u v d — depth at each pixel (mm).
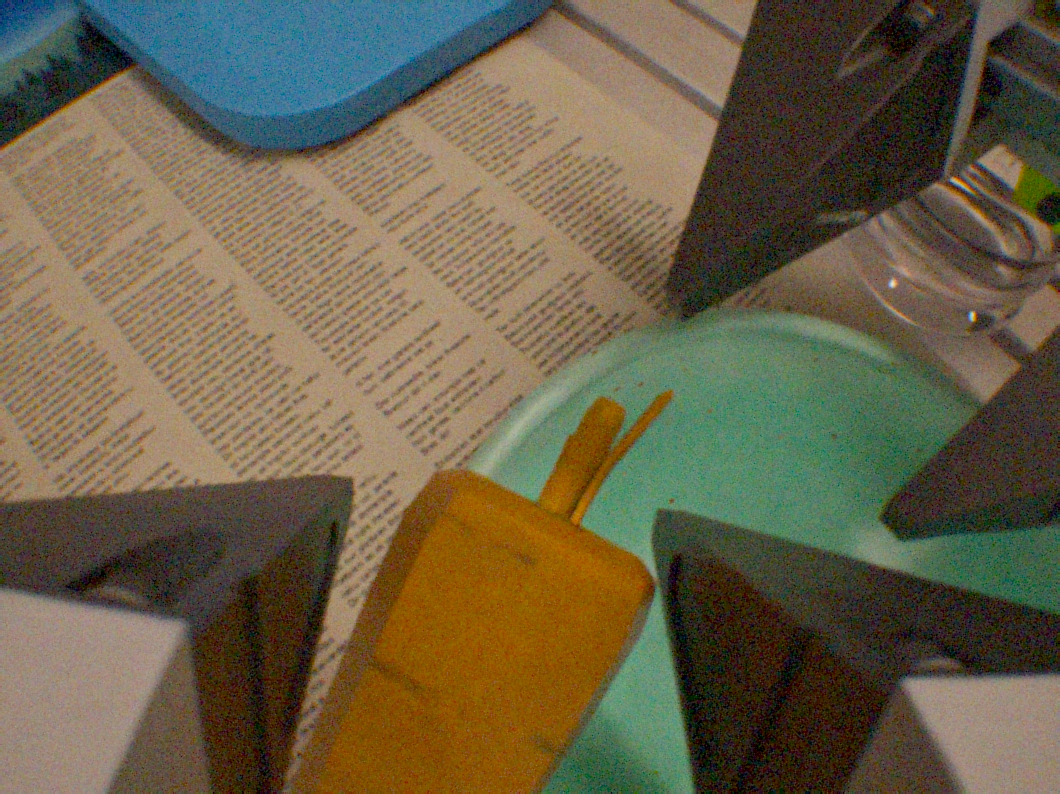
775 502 203
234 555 61
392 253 259
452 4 318
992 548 179
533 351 247
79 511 66
